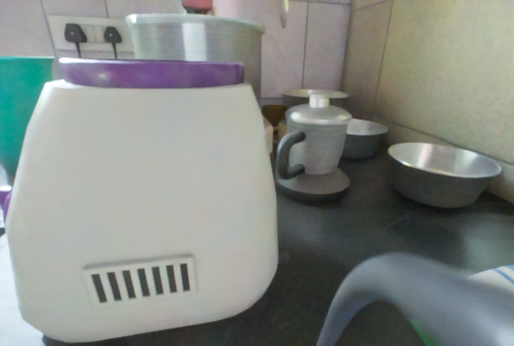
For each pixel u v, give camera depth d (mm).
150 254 182
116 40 769
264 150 210
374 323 235
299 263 302
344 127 406
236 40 463
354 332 227
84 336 195
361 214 402
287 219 384
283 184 438
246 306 227
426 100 608
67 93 158
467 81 509
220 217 186
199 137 173
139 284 184
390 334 226
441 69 564
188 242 185
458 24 520
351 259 310
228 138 180
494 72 460
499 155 460
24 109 448
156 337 218
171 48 440
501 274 161
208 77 180
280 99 969
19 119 449
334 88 995
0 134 449
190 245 186
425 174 392
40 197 164
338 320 69
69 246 168
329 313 74
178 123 169
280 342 217
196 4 491
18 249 173
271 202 219
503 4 440
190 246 186
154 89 164
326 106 413
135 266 177
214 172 180
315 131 393
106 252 175
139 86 164
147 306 194
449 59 544
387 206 426
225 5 819
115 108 161
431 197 405
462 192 387
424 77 610
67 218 165
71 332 189
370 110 823
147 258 182
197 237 185
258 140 202
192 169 176
